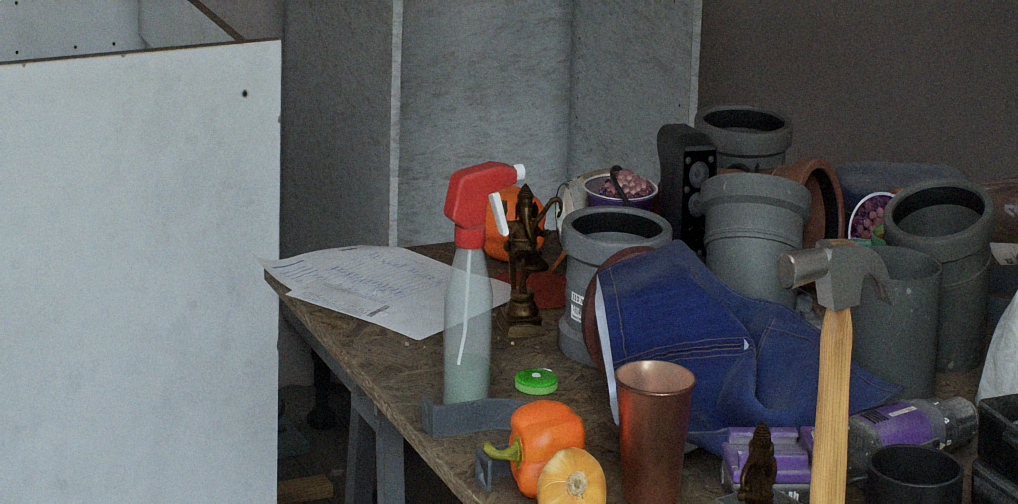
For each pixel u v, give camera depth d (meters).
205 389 4.089
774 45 5.672
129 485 4.070
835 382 2.550
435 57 5.302
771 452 2.693
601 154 5.320
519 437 2.914
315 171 5.110
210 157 4.009
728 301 3.182
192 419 4.091
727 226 3.231
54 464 4.011
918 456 2.888
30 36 4.358
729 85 5.650
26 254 3.921
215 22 4.087
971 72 5.885
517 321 3.332
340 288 3.454
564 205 3.606
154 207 3.989
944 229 3.355
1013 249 3.690
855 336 3.168
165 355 4.049
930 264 3.206
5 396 3.955
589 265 3.241
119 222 3.971
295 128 5.200
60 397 3.992
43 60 3.873
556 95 5.427
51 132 3.896
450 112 5.341
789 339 3.092
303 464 5.146
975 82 5.895
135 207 3.976
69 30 4.383
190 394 4.080
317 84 5.067
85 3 4.384
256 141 4.035
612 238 3.343
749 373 3.021
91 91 3.908
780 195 3.223
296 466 5.138
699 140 3.349
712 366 3.072
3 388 3.951
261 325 4.105
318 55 5.052
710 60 5.618
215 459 4.122
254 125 4.028
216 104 3.995
